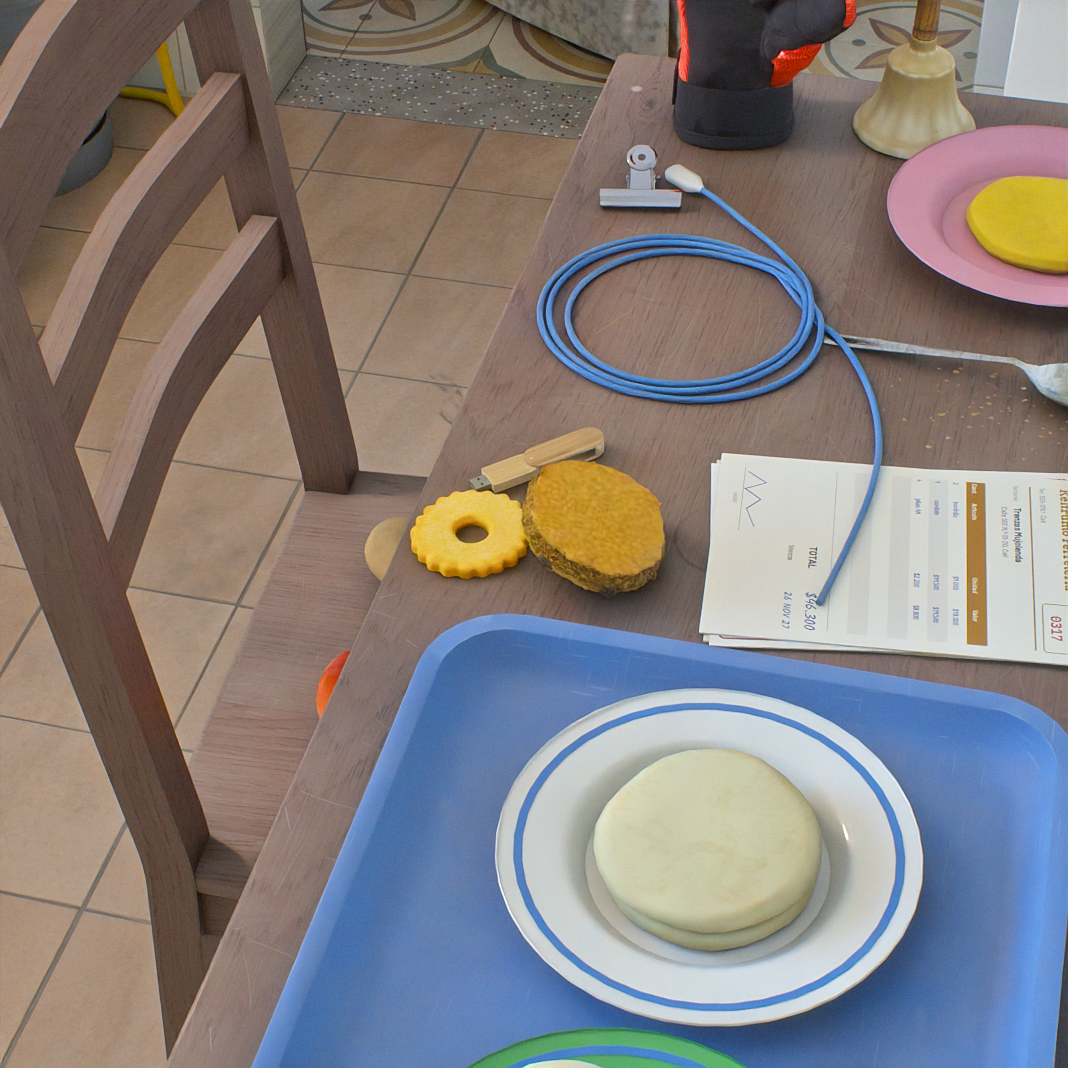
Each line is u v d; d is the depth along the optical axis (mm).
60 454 1106
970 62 2918
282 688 1430
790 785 928
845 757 957
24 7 2492
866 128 1379
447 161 2755
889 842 920
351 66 2945
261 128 1369
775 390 1190
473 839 948
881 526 1098
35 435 1077
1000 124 1396
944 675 1022
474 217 2656
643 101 1427
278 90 2886
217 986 896
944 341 1220
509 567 1086
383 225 2647
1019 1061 837
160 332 2490
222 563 2188
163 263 2596
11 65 1092
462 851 943
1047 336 1222
